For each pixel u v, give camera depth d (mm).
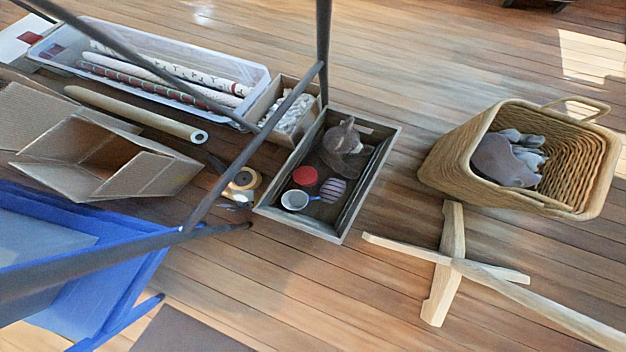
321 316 441
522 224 502
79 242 330
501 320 436
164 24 757
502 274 414
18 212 379
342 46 710
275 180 378
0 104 339
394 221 508
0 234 295
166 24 757
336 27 743
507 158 391
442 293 406
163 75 169
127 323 363
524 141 437
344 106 625
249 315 443
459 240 429
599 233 493
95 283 338
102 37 138
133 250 156
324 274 469
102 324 321
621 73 658
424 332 430
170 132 545
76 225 370
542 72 663
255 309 447
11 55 639
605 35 716
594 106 340
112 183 348
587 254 478
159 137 595
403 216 511
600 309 441
